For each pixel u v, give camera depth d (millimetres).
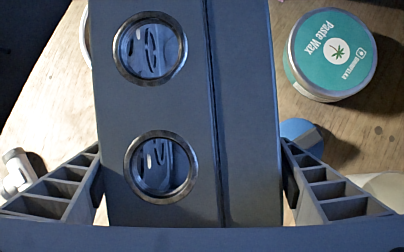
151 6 102
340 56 372
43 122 454
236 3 101
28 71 1444
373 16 423
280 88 426
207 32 103
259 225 106
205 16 102
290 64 383
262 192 105
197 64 103
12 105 1435
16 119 459
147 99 104
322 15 379
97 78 105
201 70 103
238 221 106
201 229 51
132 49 146
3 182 417
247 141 104
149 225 107
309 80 373
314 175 105
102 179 106
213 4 102
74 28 464
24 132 455
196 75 103
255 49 102
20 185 411
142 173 148
